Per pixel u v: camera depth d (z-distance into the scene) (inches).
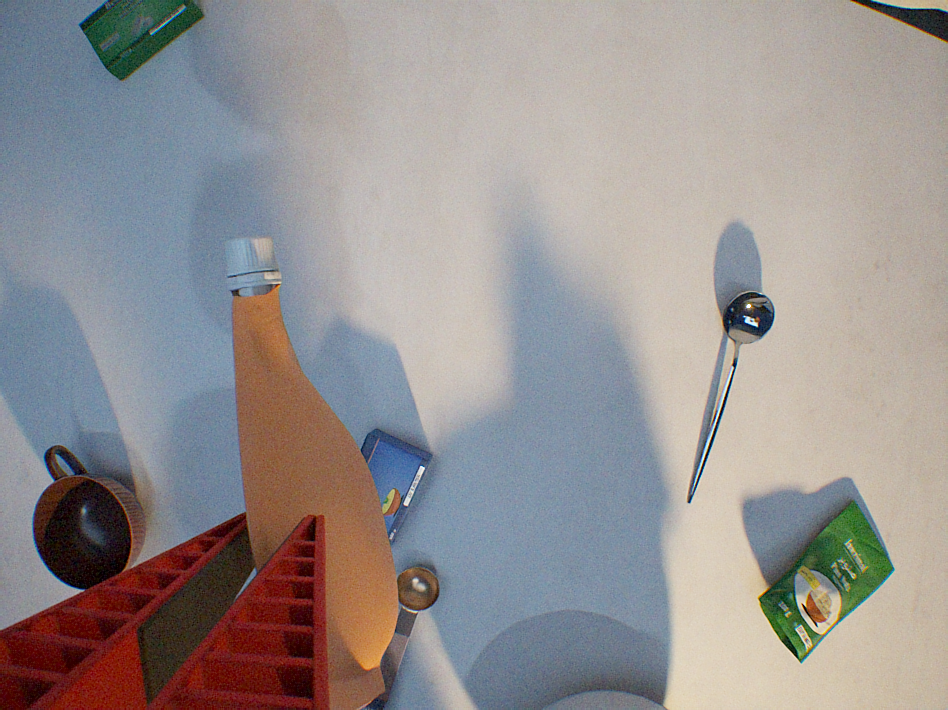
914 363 23.55
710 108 24.14
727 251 24.01
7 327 25.40
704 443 23.92
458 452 24.37
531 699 24.05
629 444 24.06
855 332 23.70
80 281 25.25
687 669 23.77
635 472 24.03
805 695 23.50
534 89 24.48
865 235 23.74
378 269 24.64
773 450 23.78
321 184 24.82
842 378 23.70
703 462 23.68
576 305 24.26
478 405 24.36
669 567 23.90
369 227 24.69
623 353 24.14
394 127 24.72
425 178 24.62
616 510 24.04
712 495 23.87
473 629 24.21
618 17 24.38
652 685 23.83
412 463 22.87
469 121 24.58
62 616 3.71
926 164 23.65
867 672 23.38
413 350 24.52
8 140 25.58
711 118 24.13
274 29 25.05
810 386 23.76
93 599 4.04
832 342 23.74
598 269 24.24
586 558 24.06
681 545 23.89
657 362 24.07
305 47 24.97
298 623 4.10
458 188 24.55
